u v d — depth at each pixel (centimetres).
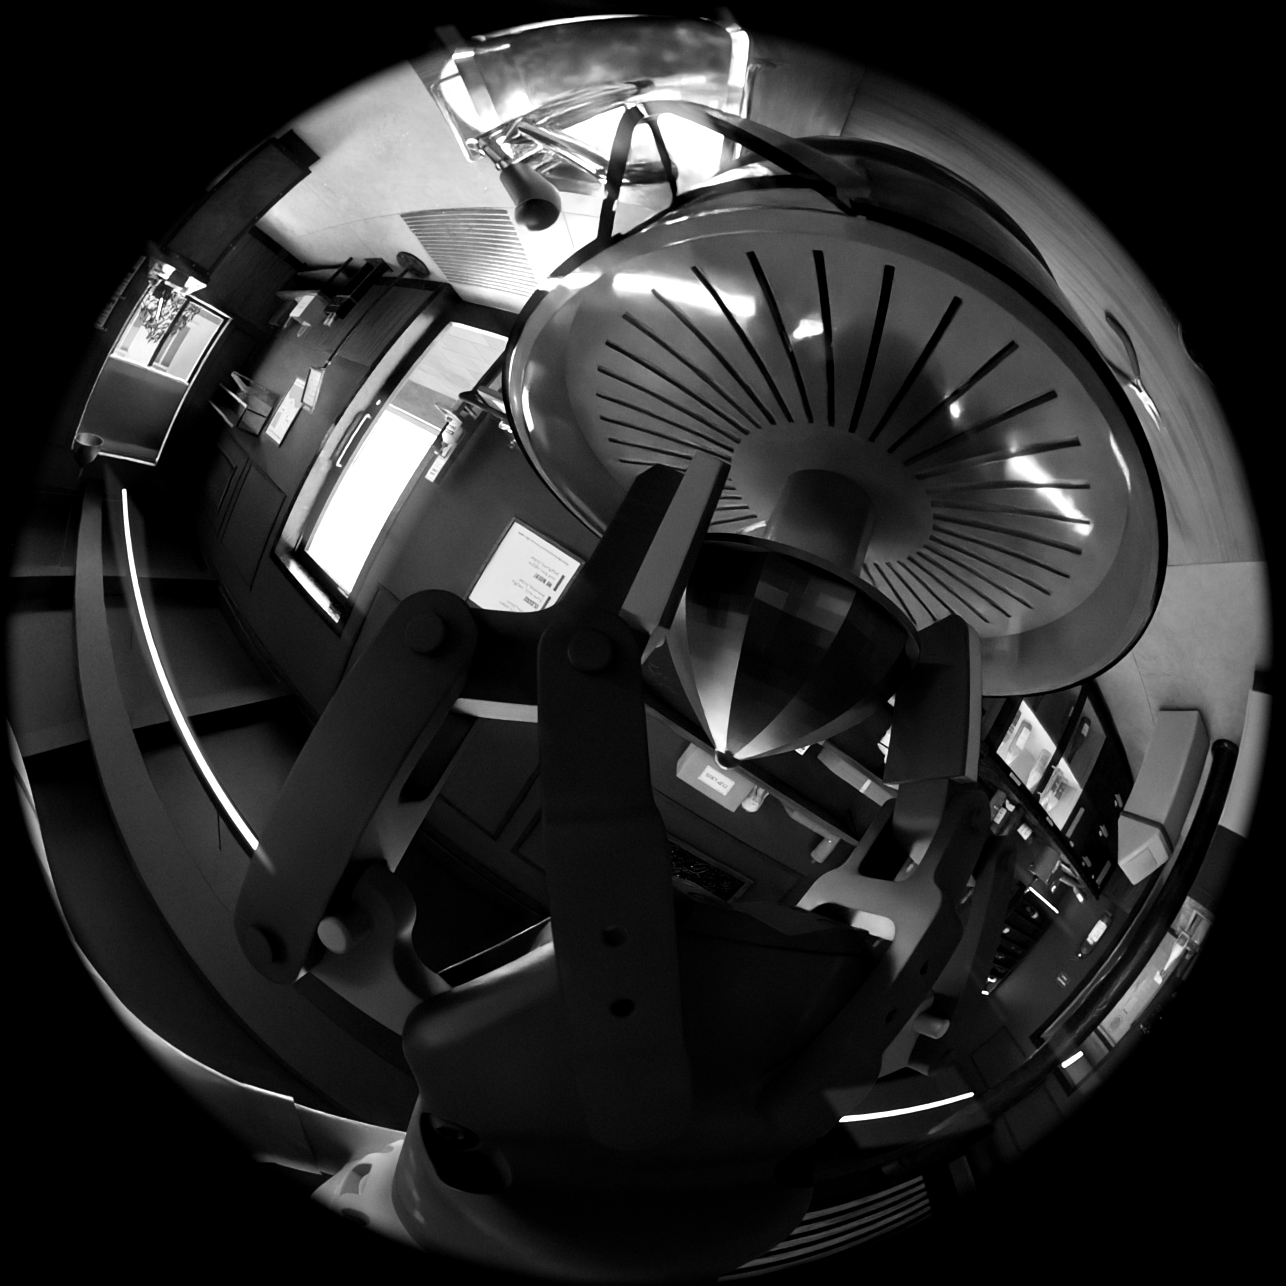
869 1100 116.0
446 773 5.7
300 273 150.8
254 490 197.2
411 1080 57.2
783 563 6.6
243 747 146.9
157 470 147.3
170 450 152.8
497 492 181.0
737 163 5.6
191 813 88.6
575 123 6.4
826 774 177.0
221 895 75.5
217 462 201.8
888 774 7.4
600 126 7.8
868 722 173.5
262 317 161.1
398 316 178.2
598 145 9.8
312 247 121.4
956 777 5.7
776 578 6.6
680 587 5.2
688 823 184.1
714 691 8.0
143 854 40.7
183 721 91.0
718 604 7.4
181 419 146.5
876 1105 109.4
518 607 182.8
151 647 90.9
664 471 6.4
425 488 184.1
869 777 150.7
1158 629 56.4
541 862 192.4
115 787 41.7
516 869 194.2
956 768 5.6
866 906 5.3
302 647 198.4
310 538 216.4
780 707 7.3
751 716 7.7
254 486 197.1
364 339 181.4
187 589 171.9
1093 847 119.9
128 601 106.4
